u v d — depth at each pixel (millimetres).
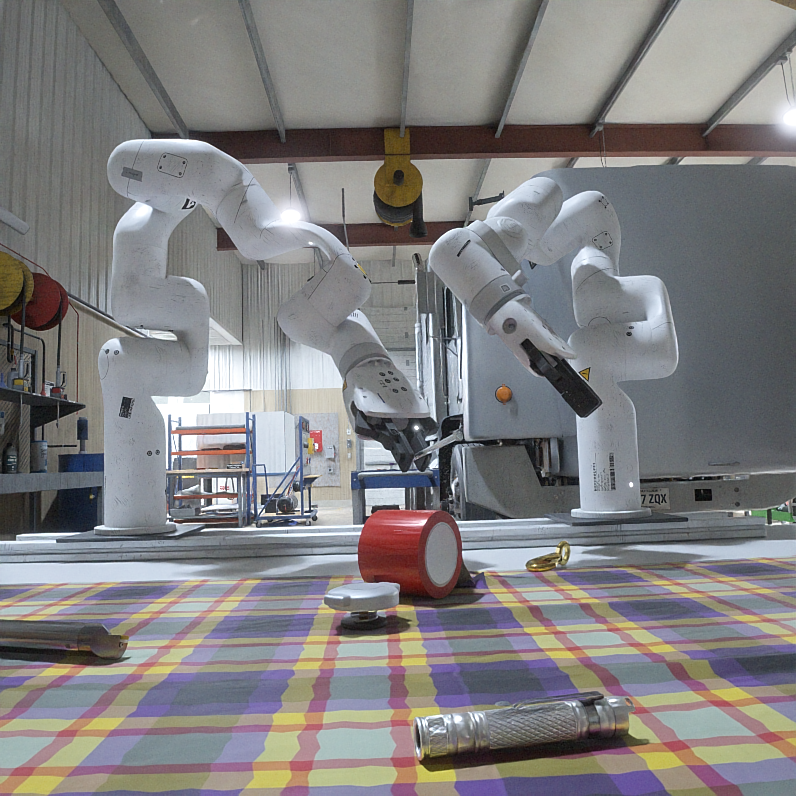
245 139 9345
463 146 9397
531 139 9425
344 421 15249
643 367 1099
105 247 7623
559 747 316
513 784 281
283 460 11829
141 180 1004
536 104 8828
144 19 6841
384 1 6736
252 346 15369
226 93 8322
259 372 15304
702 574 752
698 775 280
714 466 3512
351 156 9290
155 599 712
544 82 8309
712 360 3488
